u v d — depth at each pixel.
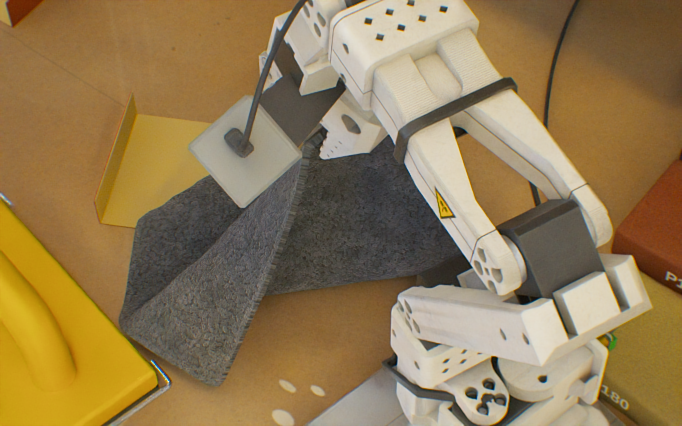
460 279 0.657
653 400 0.779
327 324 0.839
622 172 0.900
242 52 0.963
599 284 0.557
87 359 0.803
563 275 0.561
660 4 0.982
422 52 0.598
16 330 0.760
